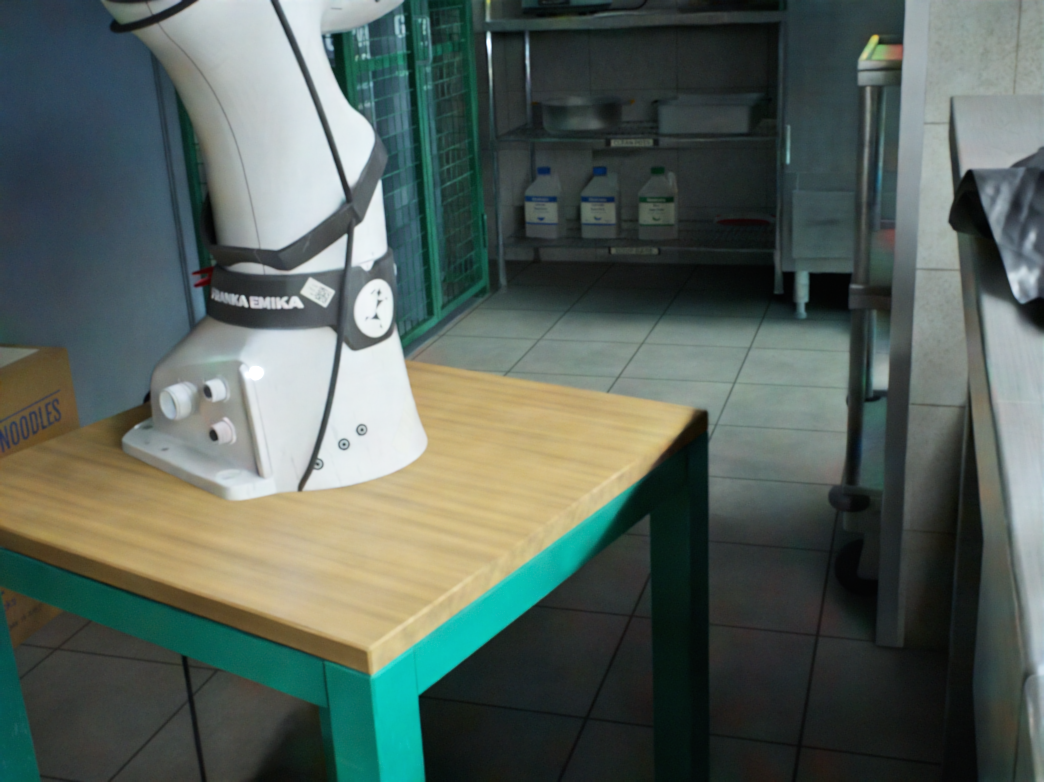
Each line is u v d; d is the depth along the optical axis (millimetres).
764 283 4055
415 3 3398
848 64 3312
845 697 1808
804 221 3503
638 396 3080
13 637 2040
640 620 2045
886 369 3182
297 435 802
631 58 4191
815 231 3503
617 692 1849
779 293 3851
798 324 3598
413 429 855
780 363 3269
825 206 3473
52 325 2779
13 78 2621
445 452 861
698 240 4018
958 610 1234
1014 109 1006
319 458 807
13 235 2644
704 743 1000
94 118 2884
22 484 844
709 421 2893
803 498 2465
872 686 1831
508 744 1740
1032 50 1603
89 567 737
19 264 2667
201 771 1150
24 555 780
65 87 2781
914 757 1667
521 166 4426
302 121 745
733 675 1877
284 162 754
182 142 3205
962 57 1630
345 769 657
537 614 2081
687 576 930
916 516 1851
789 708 1788
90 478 848
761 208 4227
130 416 964
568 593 2144
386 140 3621
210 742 1779
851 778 1632
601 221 4049
